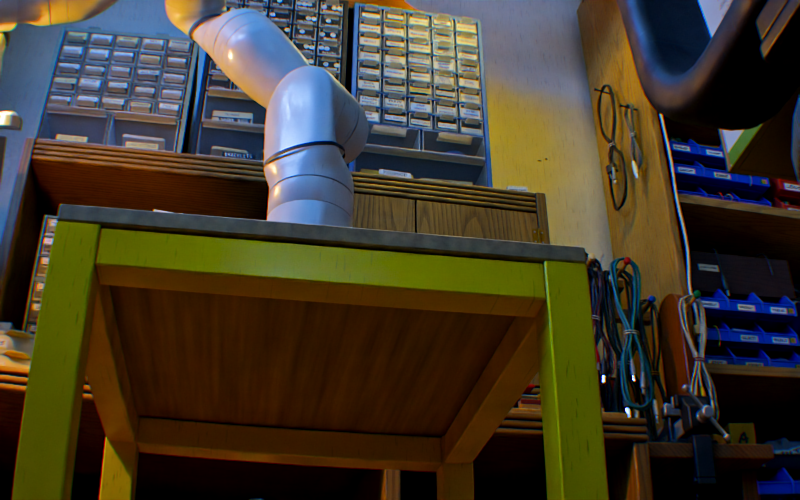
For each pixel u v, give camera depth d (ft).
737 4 1.221
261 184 6.259
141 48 6.760
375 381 3.301
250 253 2.466
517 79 8.486
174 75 6.614
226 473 5.015
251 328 2.947
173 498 5.463
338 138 3.570
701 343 5.788
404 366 3.194
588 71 8.511
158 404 3.499
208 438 3.595
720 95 1.317
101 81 6.485
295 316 2.878
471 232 6.372
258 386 3.339
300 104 3.483
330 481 5.115
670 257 6.563
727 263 6.825
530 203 6.588
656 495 5.400
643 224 7.068
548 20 8.961
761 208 6.903
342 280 2.473
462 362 3.170
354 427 3.687
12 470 5.131
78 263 2.359
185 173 6.147
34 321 5.740
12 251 5.687
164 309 2.839
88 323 2.338
